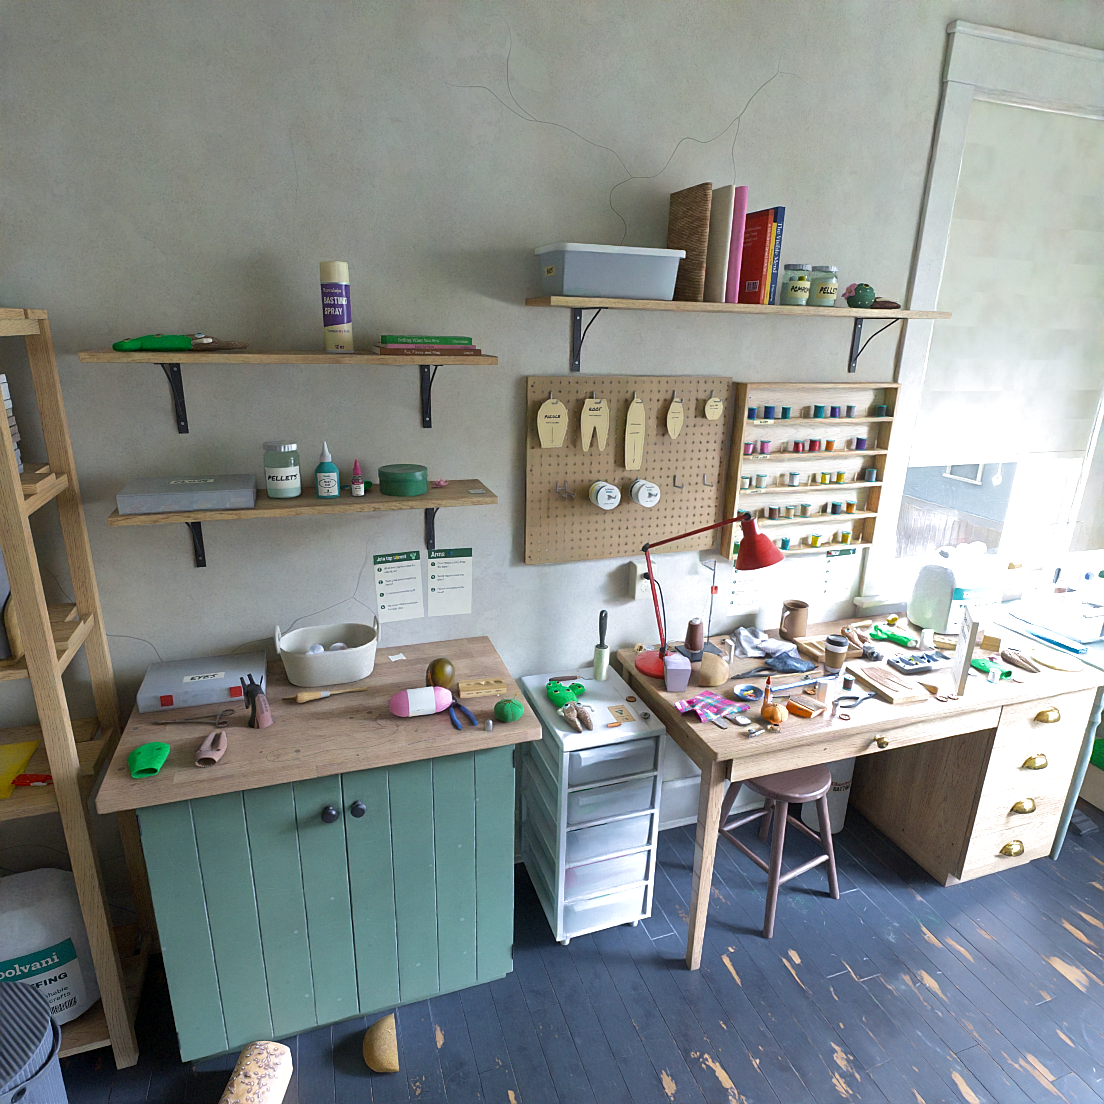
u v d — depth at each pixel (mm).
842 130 2023
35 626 1357
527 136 1756
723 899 2256
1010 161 2243
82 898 1546
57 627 1563
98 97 1466
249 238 1627
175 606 1812
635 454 2064
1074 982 1997
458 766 1645
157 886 1489
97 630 1708
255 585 1862
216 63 1513
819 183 2048
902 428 2390
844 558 2499
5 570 1409
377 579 1964
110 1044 1676
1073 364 2584
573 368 1963
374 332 1774
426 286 1782
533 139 1763
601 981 1962
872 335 2177
